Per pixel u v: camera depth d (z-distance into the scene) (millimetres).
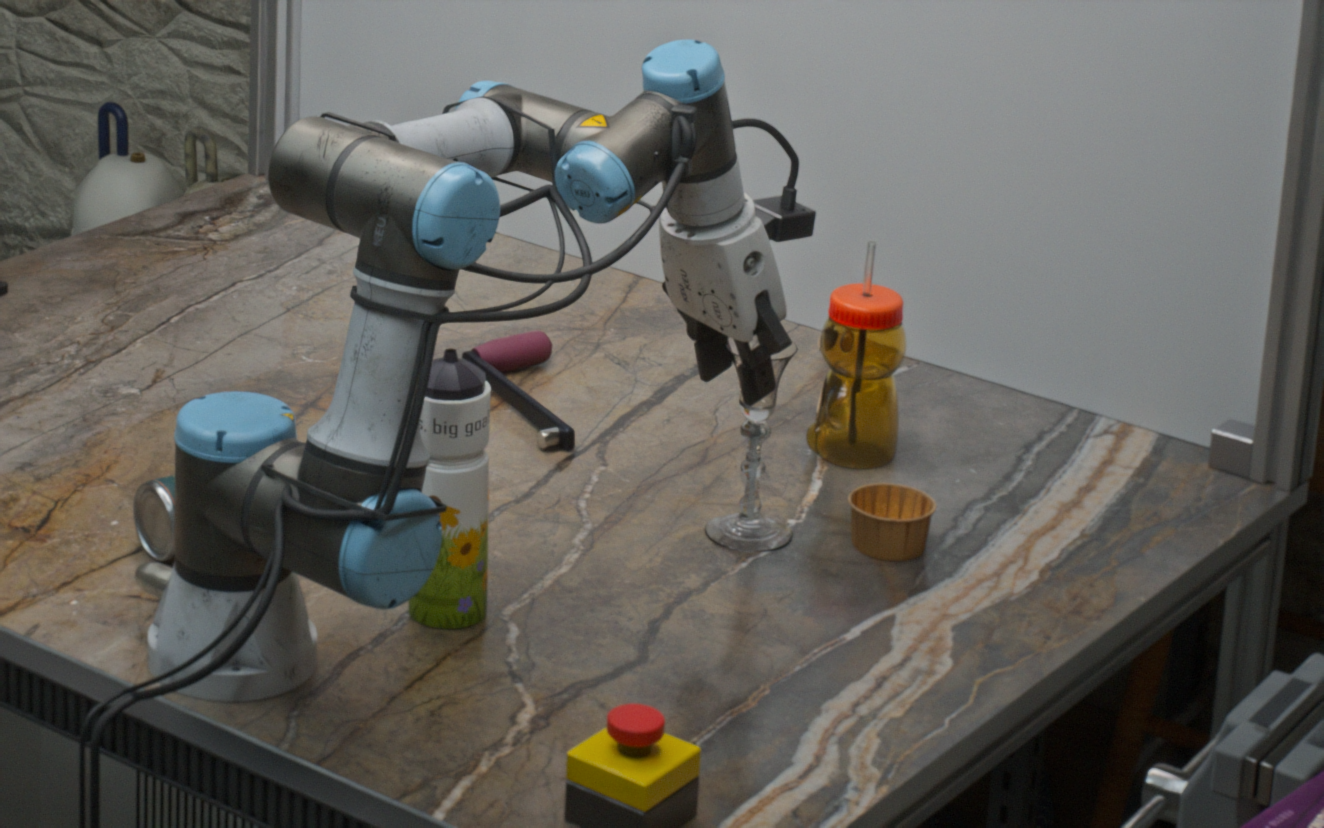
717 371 2652
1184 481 2823
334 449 2281
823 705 2409
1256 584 2839
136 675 2416
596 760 2212
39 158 4526
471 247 2282
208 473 2354
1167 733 3178
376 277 2278
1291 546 3500
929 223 3030
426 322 2275
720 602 2566
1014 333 2997
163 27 4332
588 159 2412
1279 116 2785
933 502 2667
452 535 2483
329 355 3030
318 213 2331
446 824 2230
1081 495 2787
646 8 3186
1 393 2916
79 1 4415
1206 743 3155
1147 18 2845
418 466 2296
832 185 3090
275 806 2290
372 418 2285
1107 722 3648
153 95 4369
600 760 2212
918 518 2636
